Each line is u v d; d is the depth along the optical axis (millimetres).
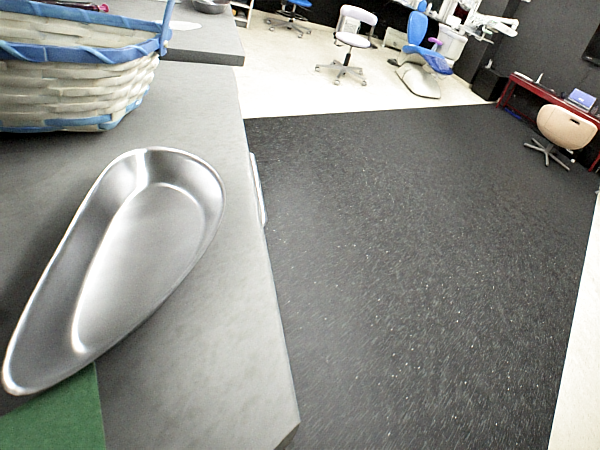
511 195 1857
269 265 220
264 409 151
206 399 146
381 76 3085
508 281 1170
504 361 869
